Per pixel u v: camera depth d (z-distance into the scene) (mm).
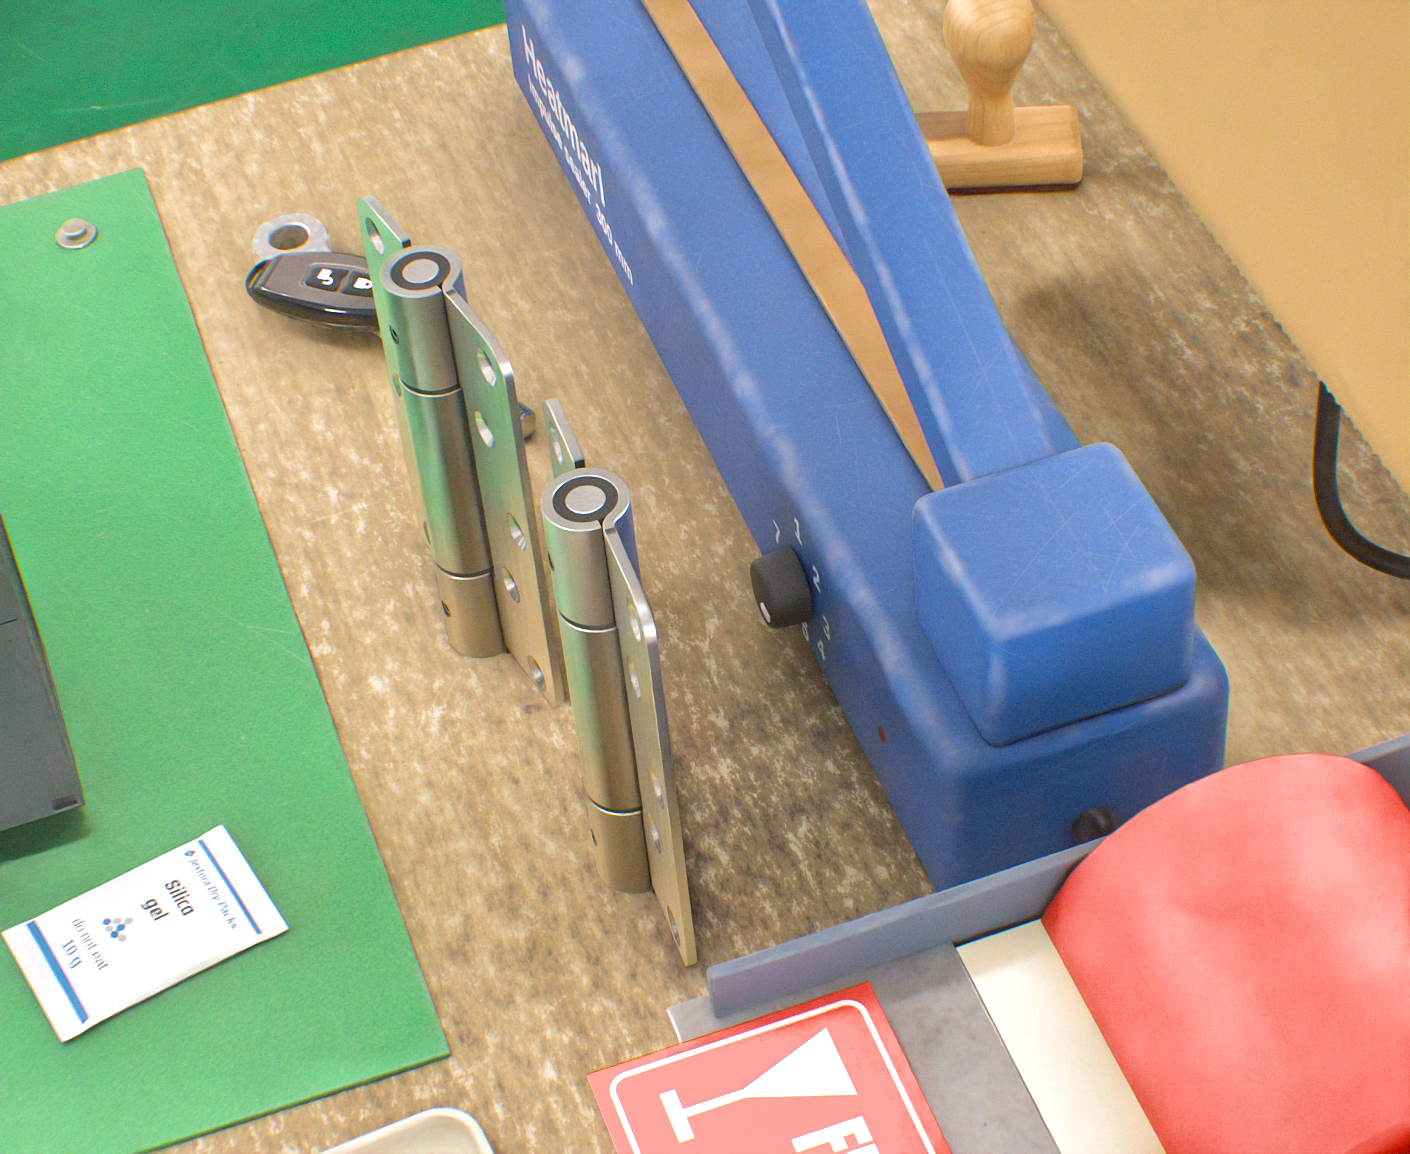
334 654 919
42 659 874
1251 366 981
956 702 794
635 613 733
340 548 951
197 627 929
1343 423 959
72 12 2708
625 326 1016
